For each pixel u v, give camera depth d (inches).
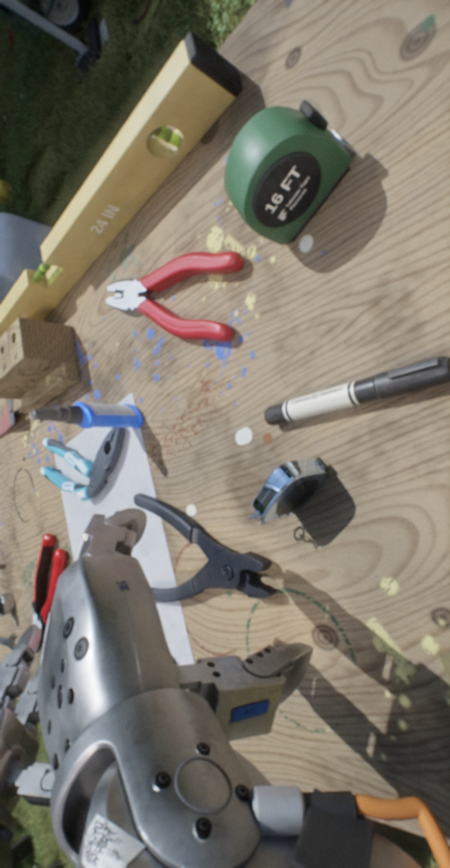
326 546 13.04
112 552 8.84
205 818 4.49
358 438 12.22
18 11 68.85
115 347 20.50
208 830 4.38
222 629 16.20
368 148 11.74
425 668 11.16
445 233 10.49
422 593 11.15
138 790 4.76
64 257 20.67
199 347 16.55
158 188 17.92
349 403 11.81
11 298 23.54
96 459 20.91
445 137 10.42
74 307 23.07
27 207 98.12
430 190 10.69
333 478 12.80
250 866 4.41
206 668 7.86
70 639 6.96
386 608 11.82
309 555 13.46
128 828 4.49
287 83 13.44
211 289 16.01
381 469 11.79
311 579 13.44
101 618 6.90
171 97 14.34
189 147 16.33
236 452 15.42
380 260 11.61
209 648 16.73
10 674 19.21
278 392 14.07
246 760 5.65
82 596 7.31
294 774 14.14
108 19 71.56
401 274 11.24
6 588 31.22
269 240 14.11
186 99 14.52
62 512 24.81
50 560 25.94
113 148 16.38
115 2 70.59
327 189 12.26
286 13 13.38
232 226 15.19
